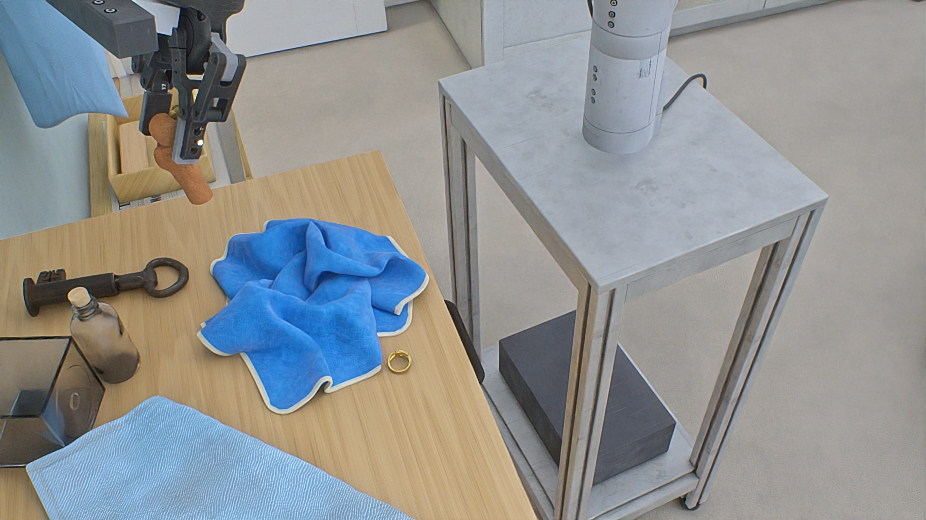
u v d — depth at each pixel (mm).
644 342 1862
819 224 2101
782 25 2753
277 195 871
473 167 1269
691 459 1480
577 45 1222
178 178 676
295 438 667
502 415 1569
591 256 925
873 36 2691
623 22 910
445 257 2066
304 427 674
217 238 829
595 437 1155
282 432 671
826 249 2041
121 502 630
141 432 670
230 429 658
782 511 1573
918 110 2413
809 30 2727
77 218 1366
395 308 741
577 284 955
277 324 704
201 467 643
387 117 2473
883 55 2614
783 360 1815
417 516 617
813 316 1897
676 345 1853
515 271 2025
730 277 1988
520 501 622
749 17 2780
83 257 817
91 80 967
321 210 853
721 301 1937
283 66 2683
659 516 1575
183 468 646
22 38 916
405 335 736
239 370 715
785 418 1714
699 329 1882
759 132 2366
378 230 829
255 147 2396
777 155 1034
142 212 860
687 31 2734
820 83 2520
